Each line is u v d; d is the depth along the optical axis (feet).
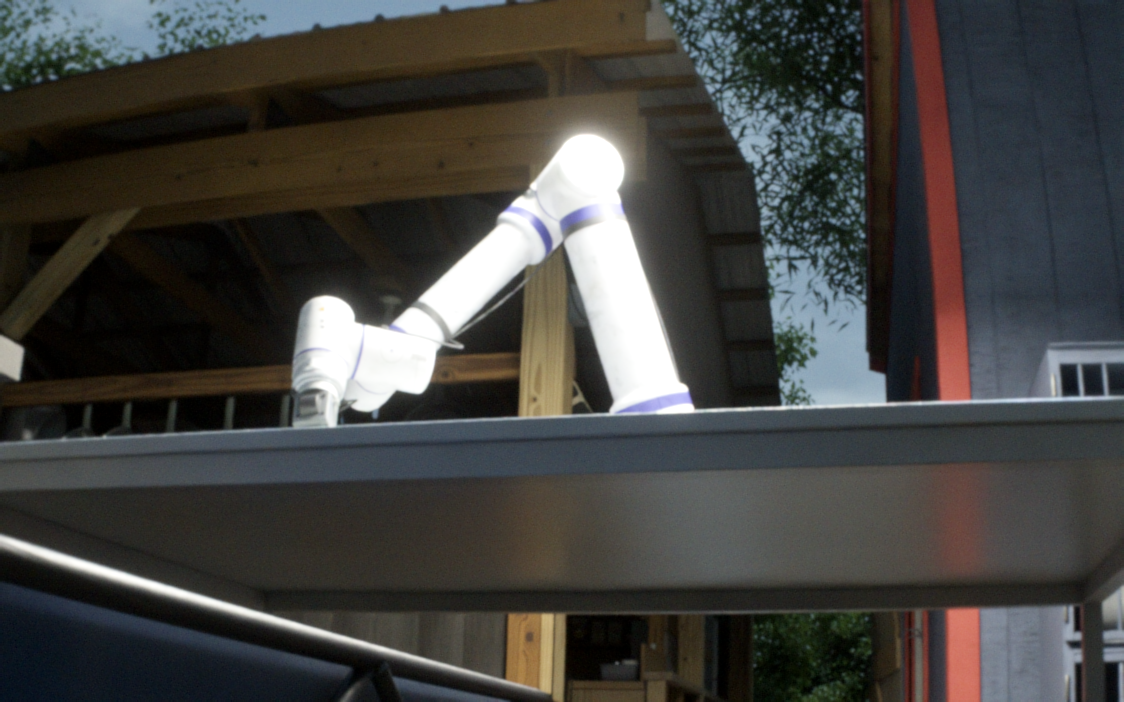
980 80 12.470
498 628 12.442
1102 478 4.985
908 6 12.849
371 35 13.053
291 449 4.921
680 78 16.390
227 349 33.285
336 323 7.305
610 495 5.586
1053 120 12.191
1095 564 7.114
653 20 13.612
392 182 14.397
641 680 20.128
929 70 12.555
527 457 4.659
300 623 12.925
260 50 13.361
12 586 1.364
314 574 8.312
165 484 5.033
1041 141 12.169
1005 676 11.090
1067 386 11.227
